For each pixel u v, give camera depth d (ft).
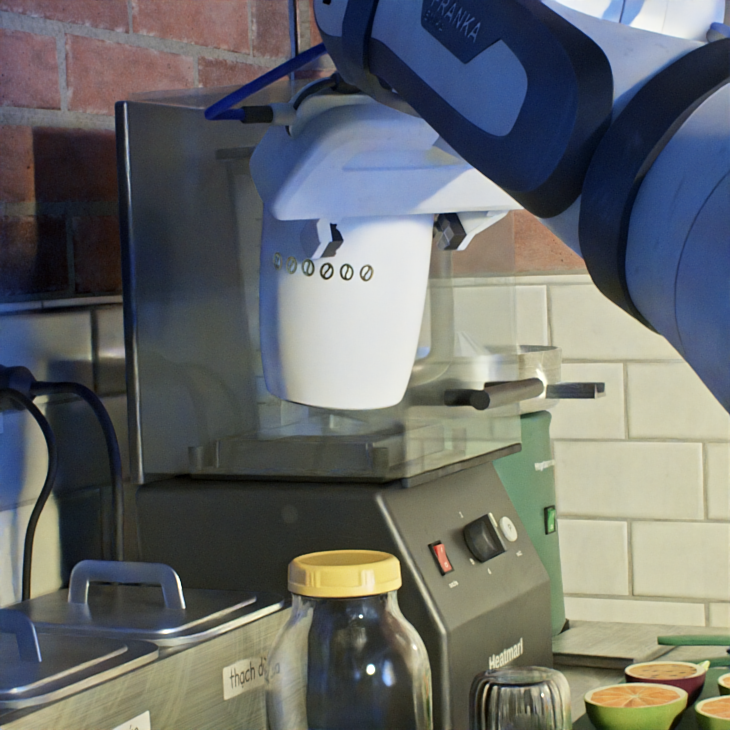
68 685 3.388
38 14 5.071
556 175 2.029
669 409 5.969
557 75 2.039
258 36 6.208
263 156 3.128
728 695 4.494
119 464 4.459
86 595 4.142
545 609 5.009
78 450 5.216
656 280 1.960
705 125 1.932
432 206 3.291
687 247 1.885
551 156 2.030
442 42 2.261
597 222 2.007
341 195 3.157
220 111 2.922
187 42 5.798
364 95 3.030
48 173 5.111
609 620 6.100
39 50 5.070
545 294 6.120
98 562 4.121
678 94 1.959
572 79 2.020
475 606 4.579
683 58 1.994
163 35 5.659
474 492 4.900
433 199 3.274
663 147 1.952
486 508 4.915
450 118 2.228
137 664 3.595
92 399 4.448
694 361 1.912
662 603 6.024
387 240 3.399
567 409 6.110
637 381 6.007
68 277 5.192
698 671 4.710
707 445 5.927
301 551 4.529
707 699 4.371
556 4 2.180
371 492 4.454
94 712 3.435
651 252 1.959
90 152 5.301
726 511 5.914
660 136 1.944
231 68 6.046
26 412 4.997
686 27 2.561
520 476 5.584
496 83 2.137
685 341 1.917
